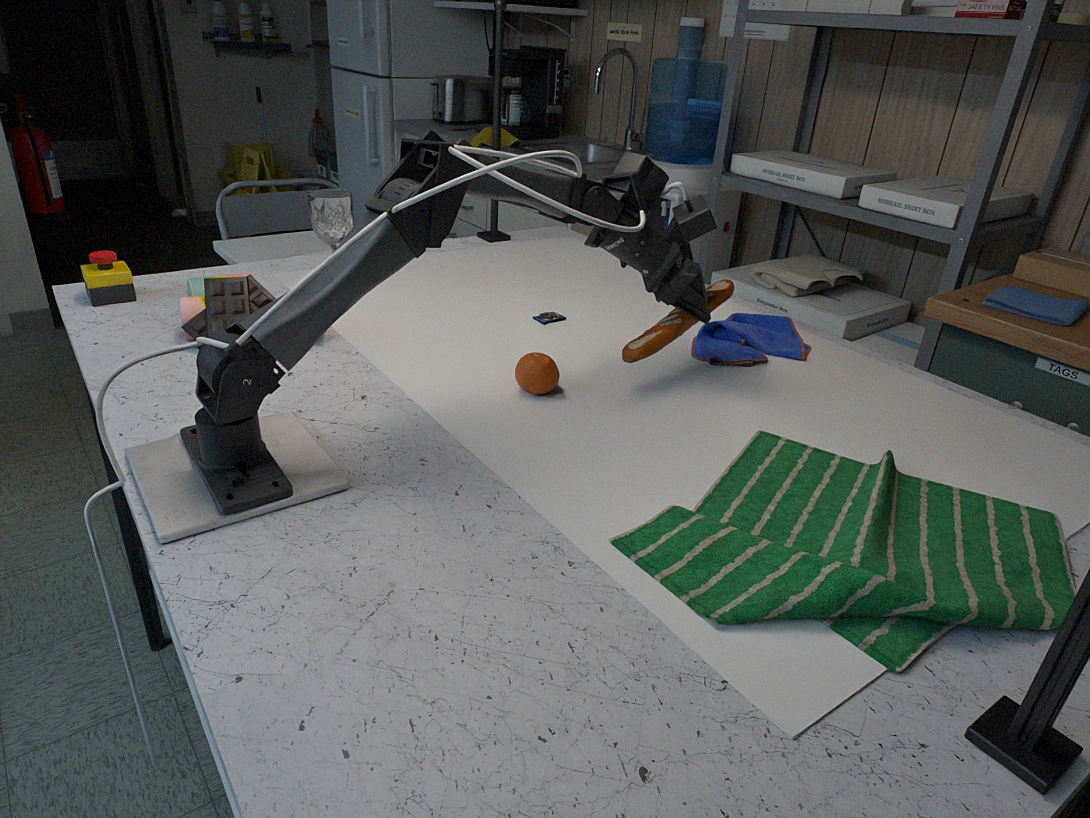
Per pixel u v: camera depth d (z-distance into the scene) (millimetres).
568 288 1488
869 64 2164
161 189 5556
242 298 1143
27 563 1956
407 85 3315
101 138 6017
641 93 2900
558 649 637
